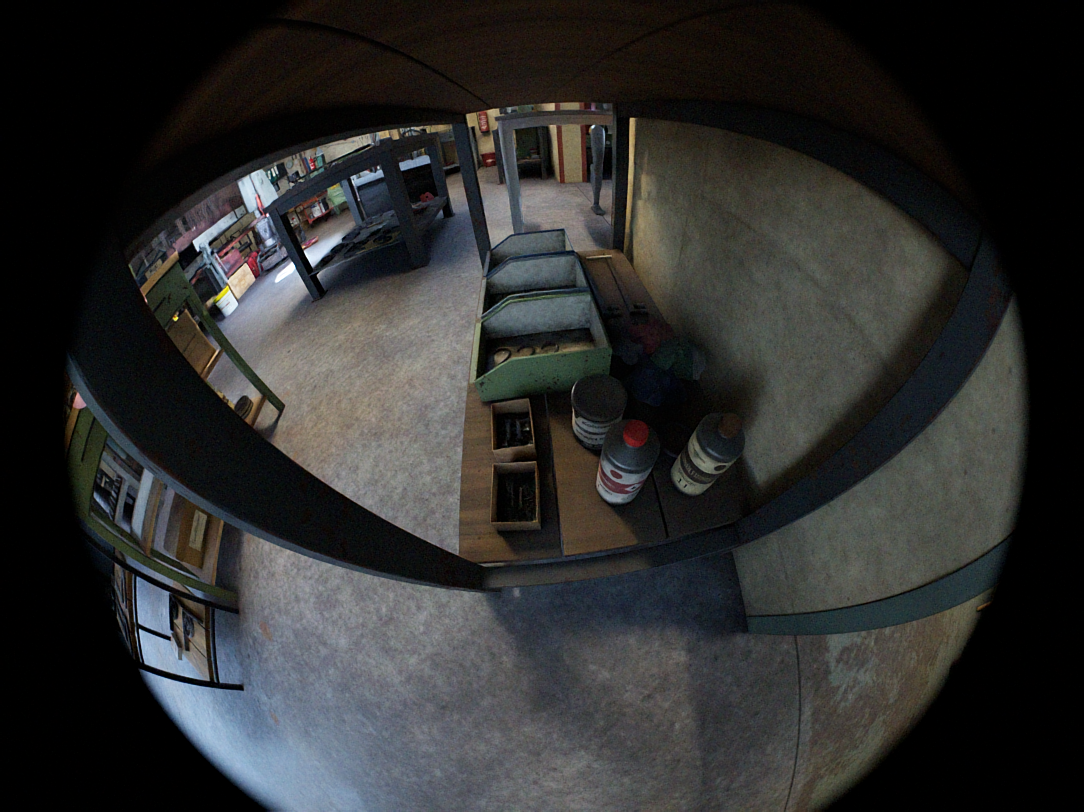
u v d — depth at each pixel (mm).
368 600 593
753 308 472
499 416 641
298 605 557
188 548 414
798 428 391
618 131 709
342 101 115
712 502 501
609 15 53
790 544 397
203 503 73
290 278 2160
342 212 4019
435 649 528
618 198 930
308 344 1300
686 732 352
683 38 65
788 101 110
